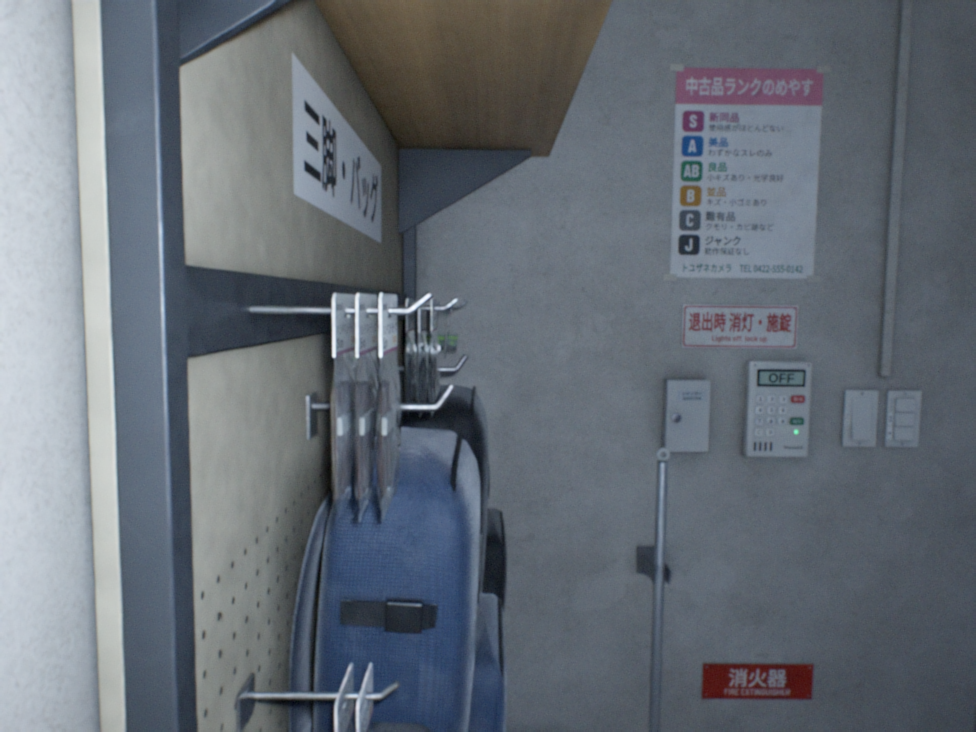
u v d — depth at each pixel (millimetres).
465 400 1007
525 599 1510
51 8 300
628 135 1427
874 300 1457
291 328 577
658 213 1440
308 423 666
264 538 544
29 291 288
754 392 1445
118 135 312
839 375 1470
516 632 1516
